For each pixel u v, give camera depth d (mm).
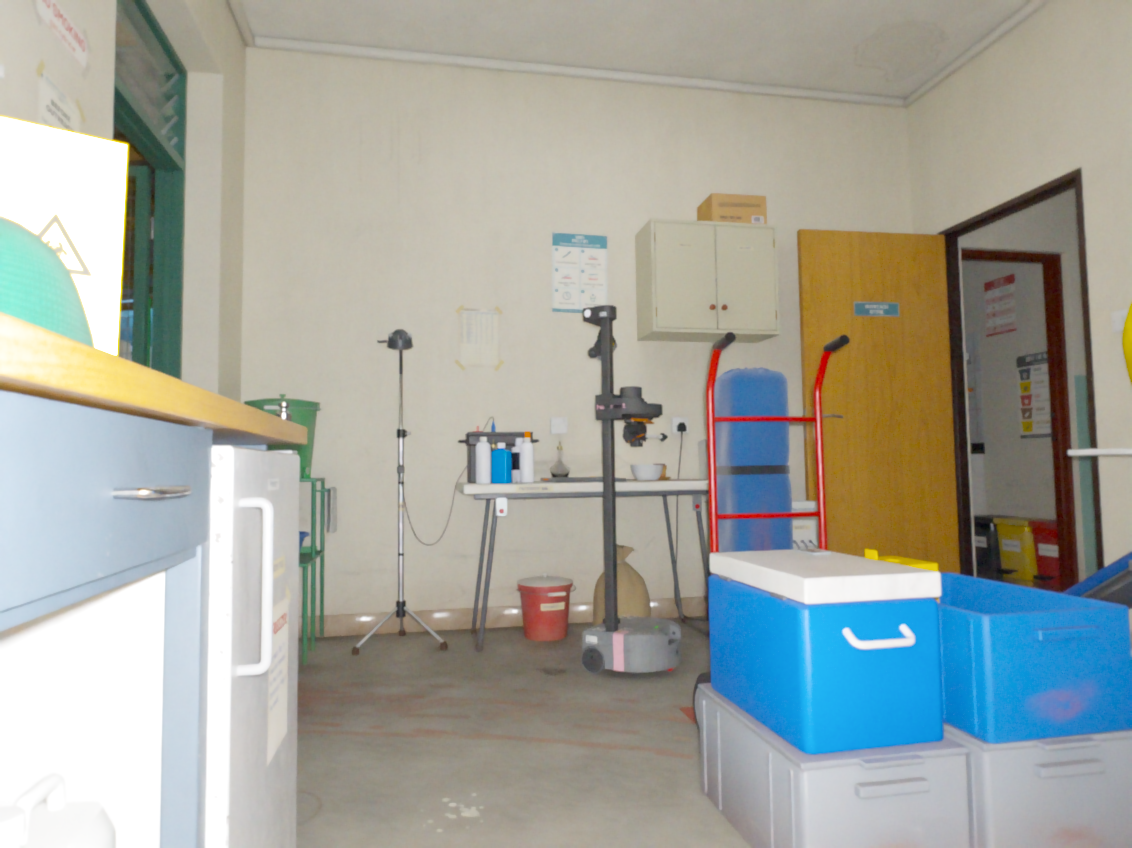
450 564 3606
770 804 1402
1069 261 4427
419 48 3675
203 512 849
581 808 1679
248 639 1017
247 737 1011
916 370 3873
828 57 3805
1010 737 1374
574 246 3830
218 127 3141
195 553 861
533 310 3767
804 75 3977
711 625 1736
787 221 4079
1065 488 4403
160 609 906
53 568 503
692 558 3848
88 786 879
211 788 904
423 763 1949
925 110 4117
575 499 3747
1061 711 1401
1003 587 1748
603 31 3553
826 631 1349
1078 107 3159
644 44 3666
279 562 1238
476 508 3647
